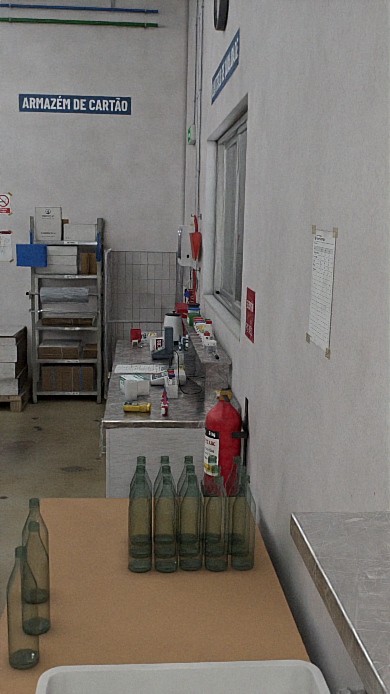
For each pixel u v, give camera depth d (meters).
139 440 3.175
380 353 1.377
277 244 2.401
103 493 4.657
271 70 2.527
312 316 1.905
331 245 1.723
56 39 6.777
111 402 3.463
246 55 3.117
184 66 6.915
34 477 4.914
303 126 2.032
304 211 2.015
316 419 1.863
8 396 6.589
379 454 1.377
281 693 1.468
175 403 3.472
